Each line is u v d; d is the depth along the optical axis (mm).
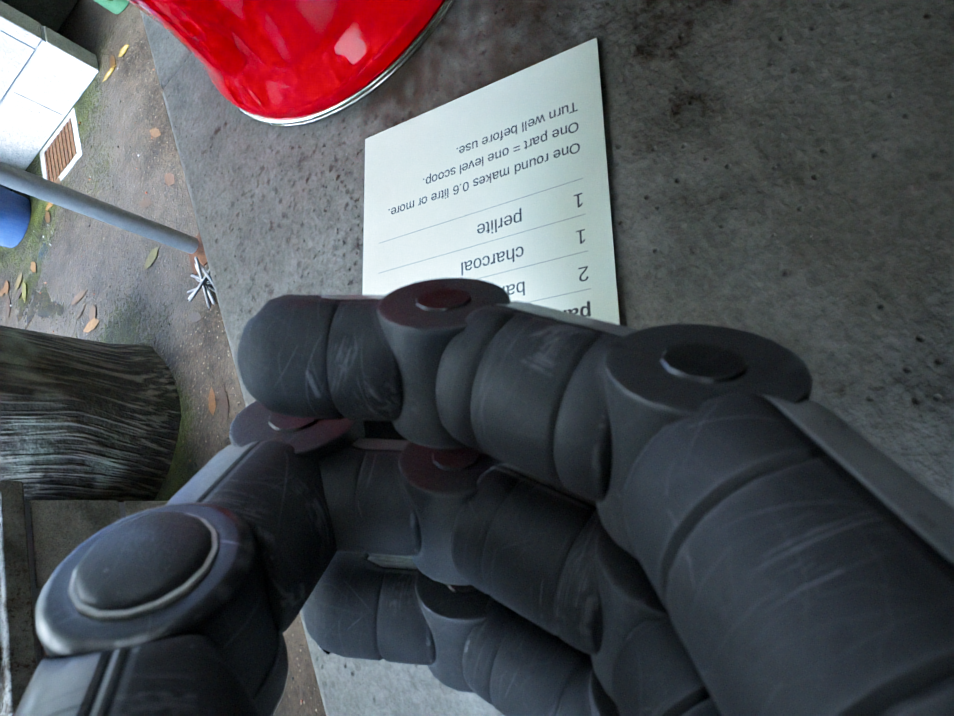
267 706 97
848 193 167
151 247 1909
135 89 2157
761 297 174
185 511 100
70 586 86
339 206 277
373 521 112
